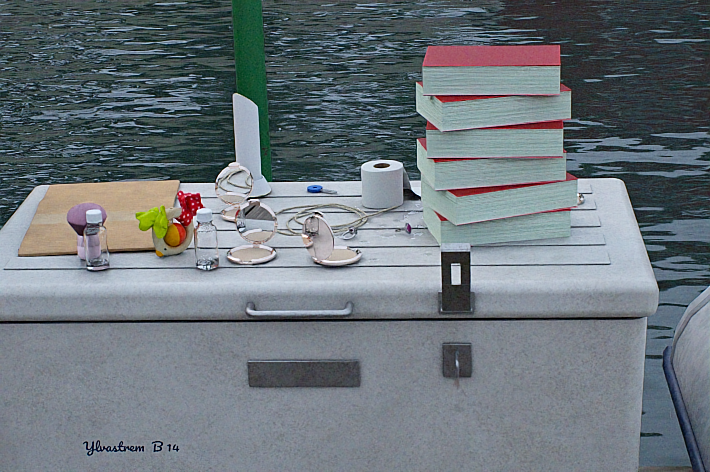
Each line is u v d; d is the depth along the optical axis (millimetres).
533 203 2472
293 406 2428
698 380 2782
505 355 2381
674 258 5395
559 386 2393
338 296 2352
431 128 2436
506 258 2420
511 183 2464
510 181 2462
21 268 2443
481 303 2343
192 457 2466
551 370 2385
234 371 2413
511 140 2430
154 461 2471
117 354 2414
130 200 2708
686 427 2750
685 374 2866
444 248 2247
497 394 2403
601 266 2385
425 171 2508
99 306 2378
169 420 2447
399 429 2431
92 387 2435
